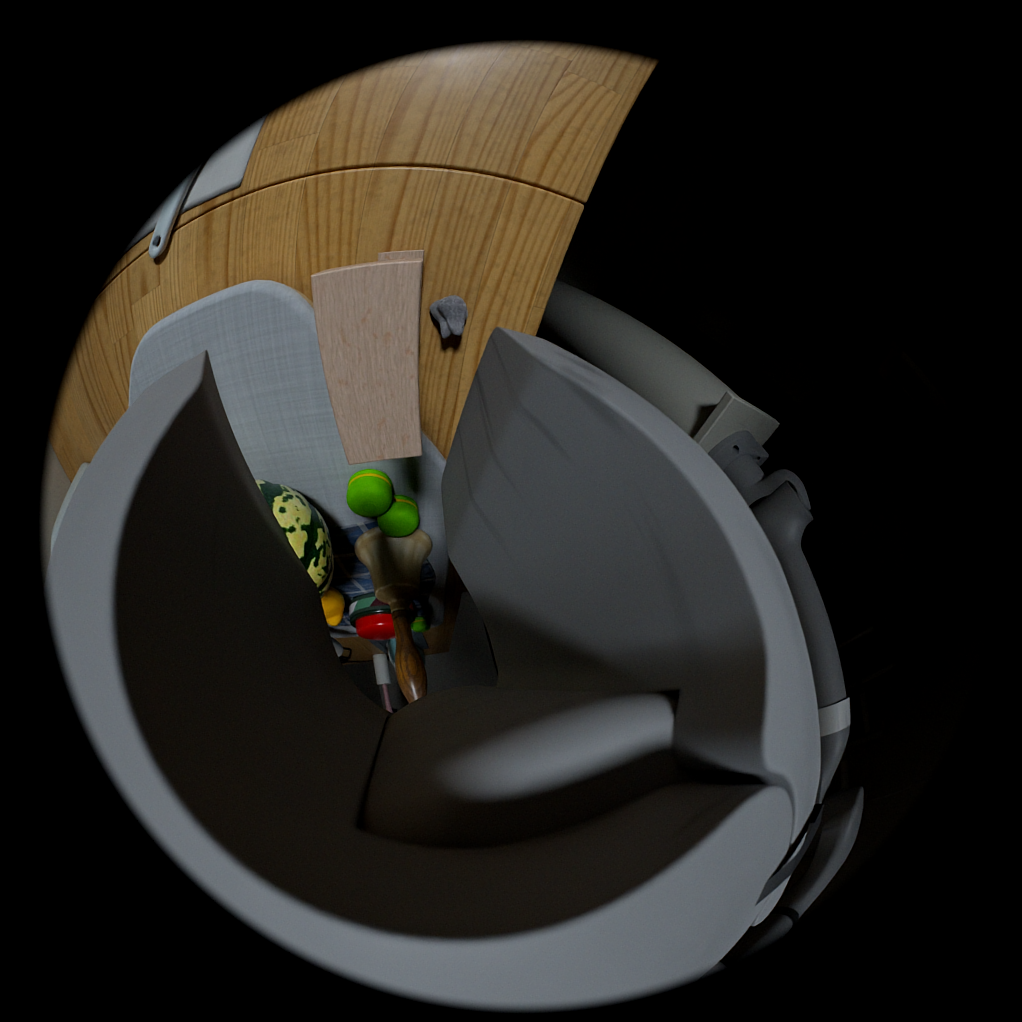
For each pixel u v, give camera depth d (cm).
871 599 113.3
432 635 73.8
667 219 51.4
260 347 8.2
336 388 5.6
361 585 31.9
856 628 125.1
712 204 40.5
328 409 13.3
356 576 29.7
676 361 30.4
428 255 10.2
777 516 22.4
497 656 8.4
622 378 36.6
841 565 150.5
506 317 15.1
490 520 6.3
